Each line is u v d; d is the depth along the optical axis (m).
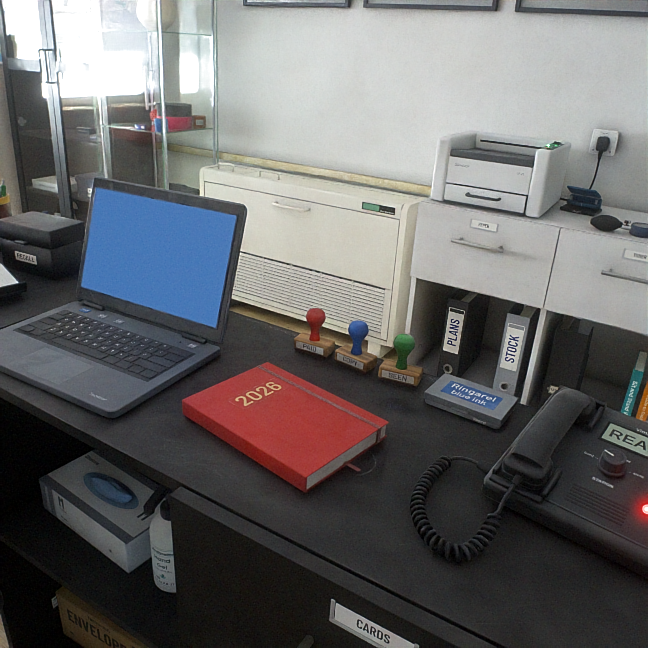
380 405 0.823
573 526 0.591
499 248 1.821
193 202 0.934
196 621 0.695
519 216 1.847
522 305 2.206
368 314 2.468
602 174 2.061
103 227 1.017
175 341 0.935
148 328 0.972
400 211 2.243
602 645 0.494
